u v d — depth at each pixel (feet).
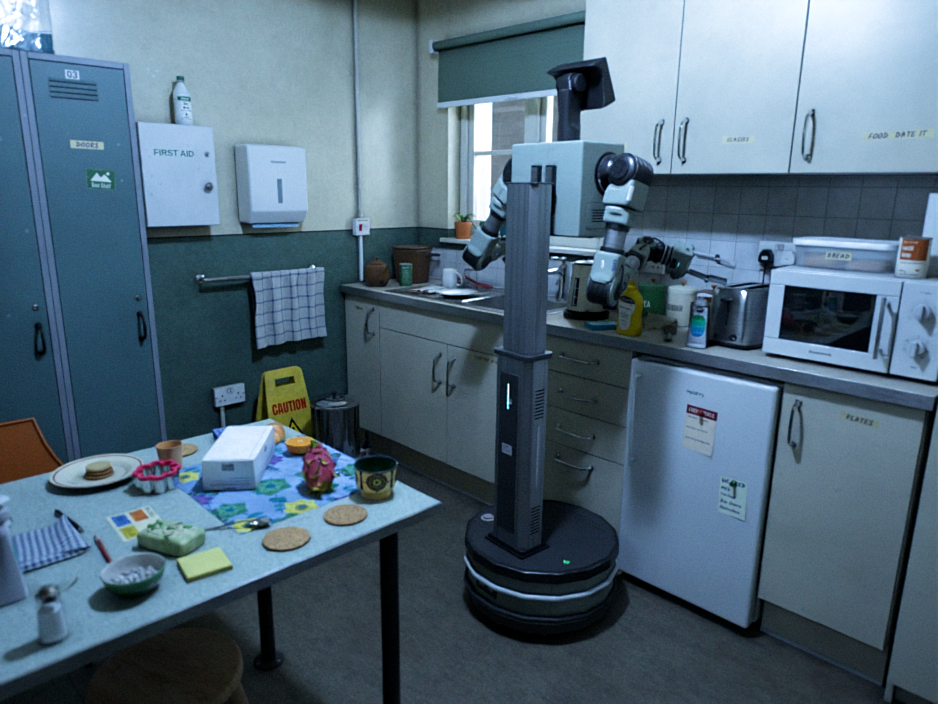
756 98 6.966
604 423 8.171
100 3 8.435
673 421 7.380
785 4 6.632
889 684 6.316
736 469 6.945
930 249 5.992
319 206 11.077
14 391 7.330
